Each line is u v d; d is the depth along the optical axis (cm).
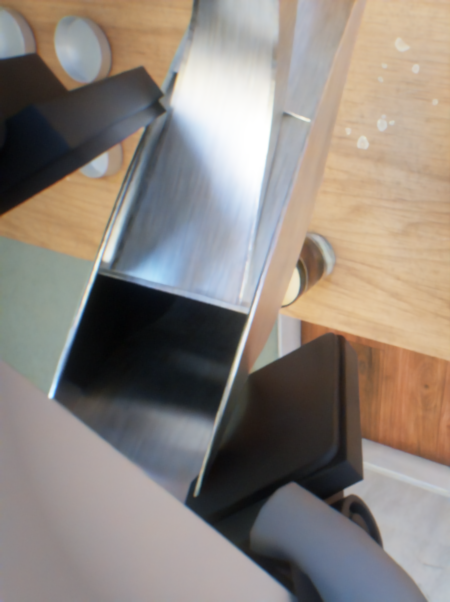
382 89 38.8
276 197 10.0
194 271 9.2
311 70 10.5
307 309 48.0
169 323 13.2
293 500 5.5
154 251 9.1
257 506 8.7
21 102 6.7
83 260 93.9
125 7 43.4
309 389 10.3
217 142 9.0
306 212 15.1
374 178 41.5
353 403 10.1
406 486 156.7
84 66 46.5
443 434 161.2
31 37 47.1
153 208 9.0
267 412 10.4
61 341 93.7
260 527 5.4
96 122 6.5
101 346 10.0
